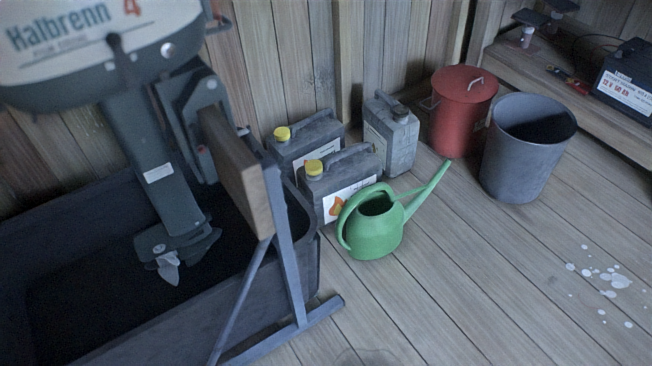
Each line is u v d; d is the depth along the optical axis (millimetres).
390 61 1775
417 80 1951
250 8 1297
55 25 584
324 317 1262
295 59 1508
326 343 1216
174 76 815
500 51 1782
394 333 1226
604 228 1426
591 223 1443
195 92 812
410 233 1456
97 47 635
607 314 1224
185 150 932
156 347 991
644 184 1545
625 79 1422
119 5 619
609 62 1445
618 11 1845
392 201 1316
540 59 1730
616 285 1281
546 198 1527
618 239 1393
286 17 1385
